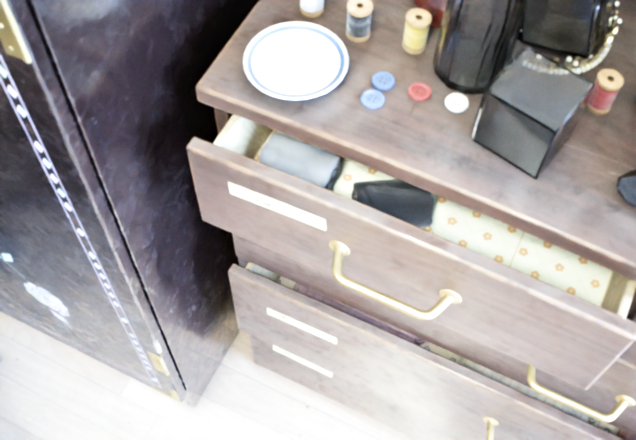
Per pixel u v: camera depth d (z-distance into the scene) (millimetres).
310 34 824
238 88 814
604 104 773
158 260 1064
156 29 786
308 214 810
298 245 881
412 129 786
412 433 1426
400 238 765
